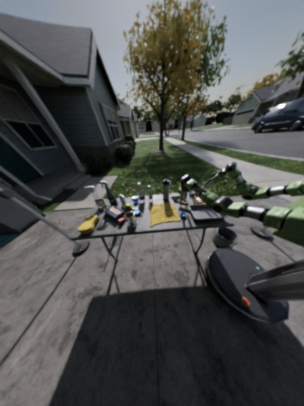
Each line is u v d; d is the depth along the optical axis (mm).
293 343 856
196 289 1065
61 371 821
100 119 4522
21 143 3485
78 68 3558
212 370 769
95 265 1323
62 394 770
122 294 1073
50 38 4070
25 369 857
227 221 845
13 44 2443
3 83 3469
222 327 886
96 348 857
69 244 1610
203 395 722
